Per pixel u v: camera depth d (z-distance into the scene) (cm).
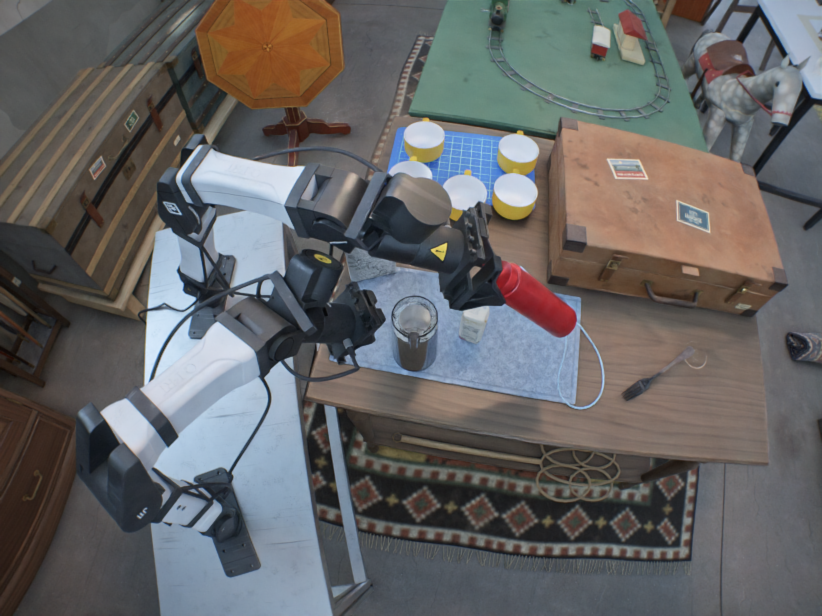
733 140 170.4
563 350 93.3
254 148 226.2
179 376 45.7
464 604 133.9
